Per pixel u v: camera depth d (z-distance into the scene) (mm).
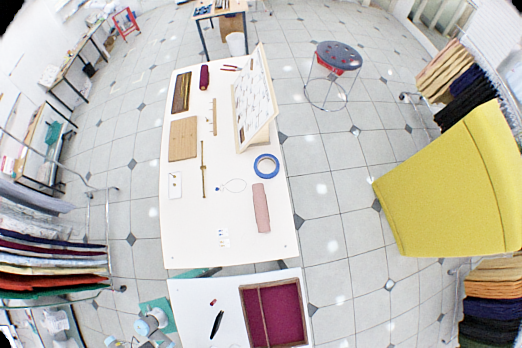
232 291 733
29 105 1039
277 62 2188
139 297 1423
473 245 692
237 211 829
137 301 1409
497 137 453
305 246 1596
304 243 1603
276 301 717
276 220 819
